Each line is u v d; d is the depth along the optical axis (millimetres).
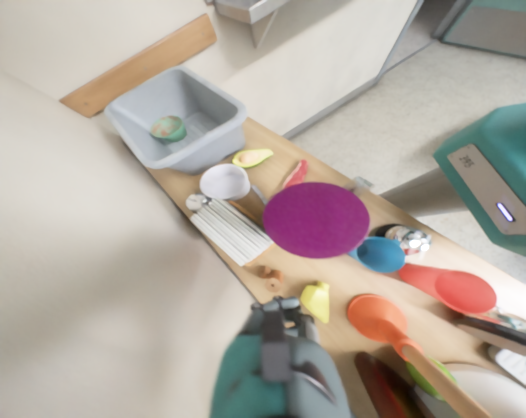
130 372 117
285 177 394
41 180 197
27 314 105
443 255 285
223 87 685
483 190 219
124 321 139
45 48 378
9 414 76
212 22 498
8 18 327
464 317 243
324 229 157
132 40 440
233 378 79
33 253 133
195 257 301
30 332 100
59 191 203
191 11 455
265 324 88
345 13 710
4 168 176
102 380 105
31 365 91
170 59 507
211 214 265
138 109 451
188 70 402
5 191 157
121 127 372
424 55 1381
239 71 667
